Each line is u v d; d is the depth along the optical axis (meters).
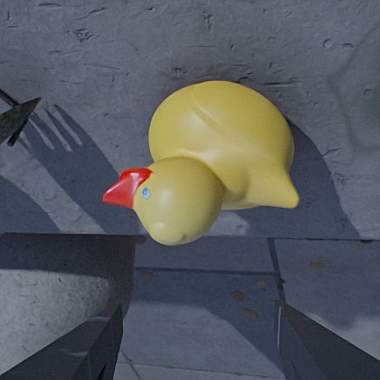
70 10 0.277
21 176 0.385
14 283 0.785
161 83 0.299
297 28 0.258
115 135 0.335
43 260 0.800
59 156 0.361
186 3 0.260
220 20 0.263
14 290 0.780
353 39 0.256
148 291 1.579
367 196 0.328
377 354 1.568
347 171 0.317
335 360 0.119
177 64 0.287
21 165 0.376
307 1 0.247
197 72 0.288
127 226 0.402
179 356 1.851
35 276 0.788
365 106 0.282
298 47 0.265
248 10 0.256
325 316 1.479
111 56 0.292
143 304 1.641
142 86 0.303
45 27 0.288
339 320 1.479
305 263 1.325
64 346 0.129
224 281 1.457
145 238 1.387
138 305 1.652
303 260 1.318
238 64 0.279
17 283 0.785
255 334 1.631
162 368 1.950
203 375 1.921
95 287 0.814
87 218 0.405
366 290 1.354
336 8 0.247
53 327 0.763
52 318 0.767
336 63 0.267
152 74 0.295
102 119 0.328
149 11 0.268
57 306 0.775
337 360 0.119
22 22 0.288
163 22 0.271
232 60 0.278
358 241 1.225
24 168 0.378
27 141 0.356
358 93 0.277
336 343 0.127
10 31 0.294
